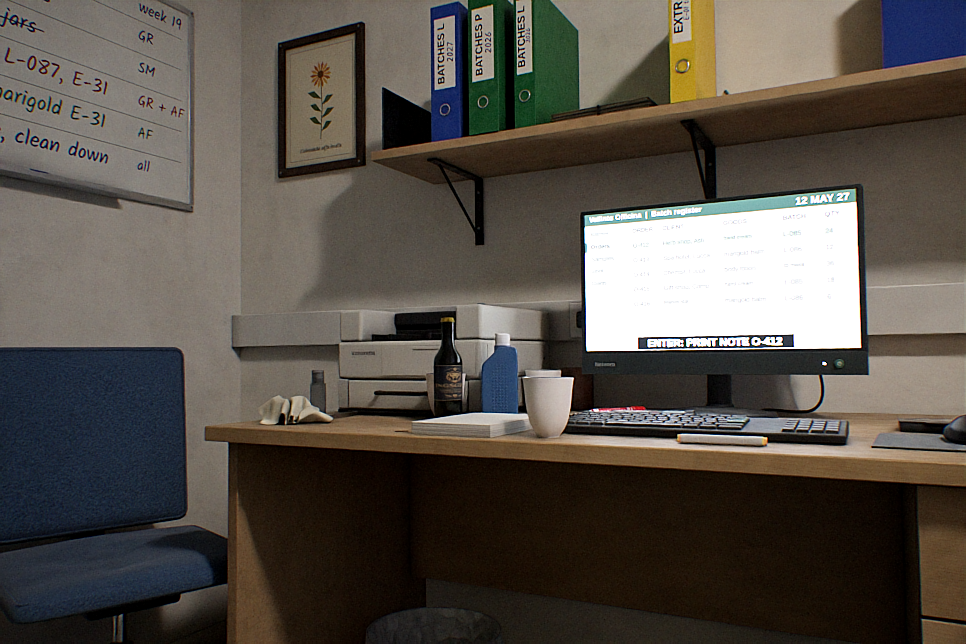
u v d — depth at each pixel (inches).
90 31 77.51
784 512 61.09
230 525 57.01
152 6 84.32
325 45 89.87
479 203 79.69
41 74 72.79
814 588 59.91
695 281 59.87
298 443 52.19
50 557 61.38
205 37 91.47
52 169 73.47
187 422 87.42
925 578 35.67
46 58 73.28
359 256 87.00
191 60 88.77
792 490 60.87
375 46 86.90
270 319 90.84
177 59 87.15
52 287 73.55
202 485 89.10
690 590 64.30
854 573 58.65
